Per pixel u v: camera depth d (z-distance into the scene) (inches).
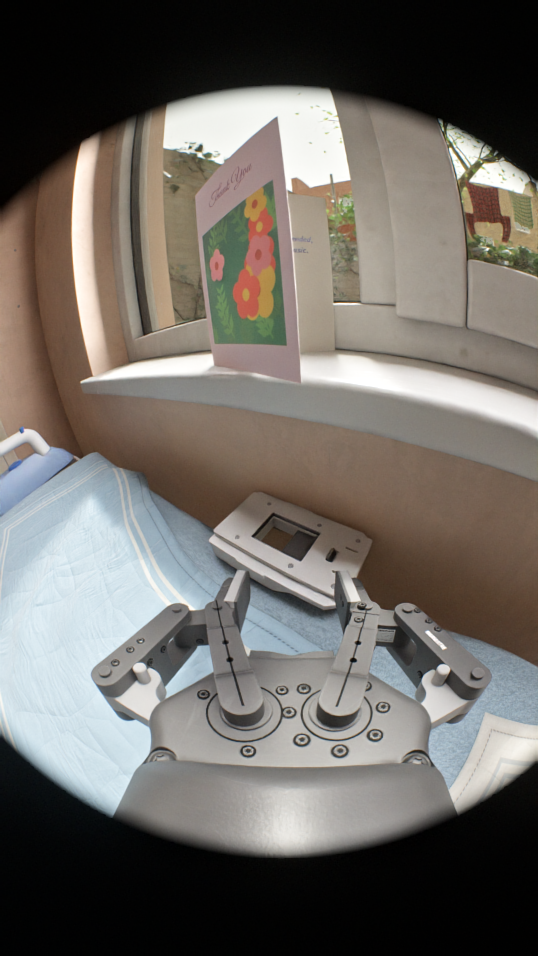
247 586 5.43
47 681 3.77
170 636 3.18
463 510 5.88
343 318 8.37
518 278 3.43
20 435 13.18
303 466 8.56
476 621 7.35
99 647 5.56
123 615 6.78
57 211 7.65
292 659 2.82
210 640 2.88
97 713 3.57
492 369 6.13
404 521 7.31
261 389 6.32
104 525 10.66
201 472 12.80
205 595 7.68
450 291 5.11
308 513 9.45
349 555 7.53
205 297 6.71
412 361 7.33
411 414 4.51
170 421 12.04
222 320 6.46
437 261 4.75
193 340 13.21
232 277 5.14
